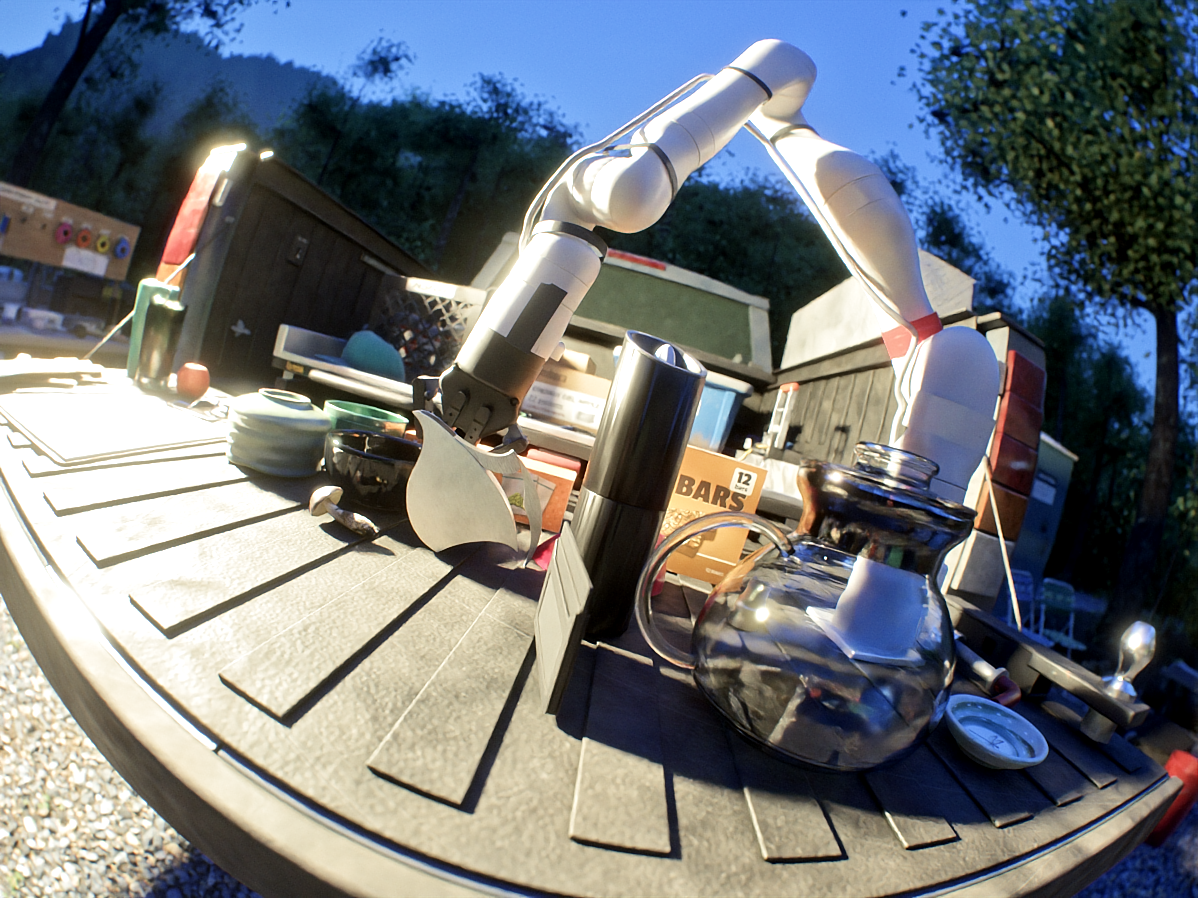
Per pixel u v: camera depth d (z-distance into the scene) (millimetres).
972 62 2005
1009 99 2255
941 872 93
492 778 140
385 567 291
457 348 1043
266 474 358
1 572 81
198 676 117
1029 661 270
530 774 148
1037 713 232
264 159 680
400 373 952
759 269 19553
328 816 95
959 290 930
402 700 167
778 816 139
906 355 368
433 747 143
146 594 134
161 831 314
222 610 164
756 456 1187
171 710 96
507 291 356
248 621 168
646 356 270
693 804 148
